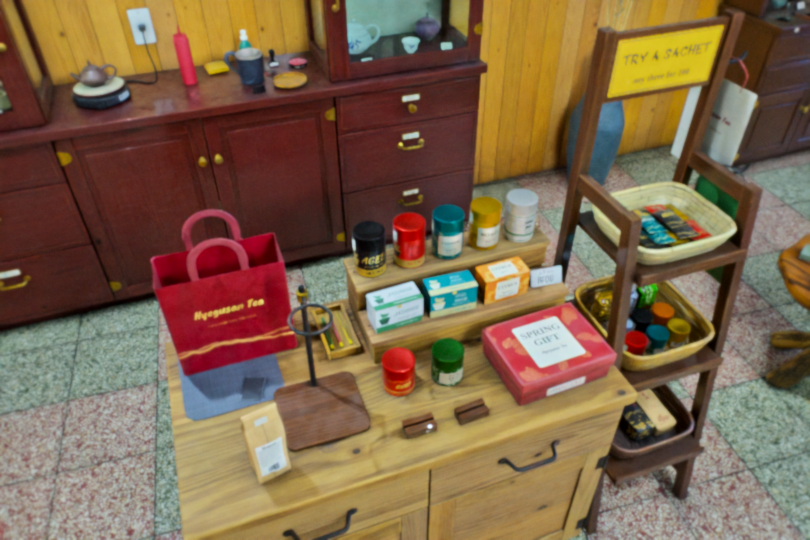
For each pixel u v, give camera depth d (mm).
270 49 2363
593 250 2837
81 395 2213
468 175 2722
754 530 1816
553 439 1320
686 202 1550
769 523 1832
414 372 1281
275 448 1097
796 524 1830
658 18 3036
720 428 2090
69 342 2412
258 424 1057
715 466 1979
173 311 1224
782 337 2336
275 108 2233
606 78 1300
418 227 1336
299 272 2729
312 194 2505
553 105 3134
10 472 1977
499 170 3266
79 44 2225
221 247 1293
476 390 1306
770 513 1856
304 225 2582
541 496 1482
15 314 2370
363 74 2297
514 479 1368
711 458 2001
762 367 2295
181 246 2441
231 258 1318
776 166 3398
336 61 2232
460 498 1336
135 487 1934
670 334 1583
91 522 1847
